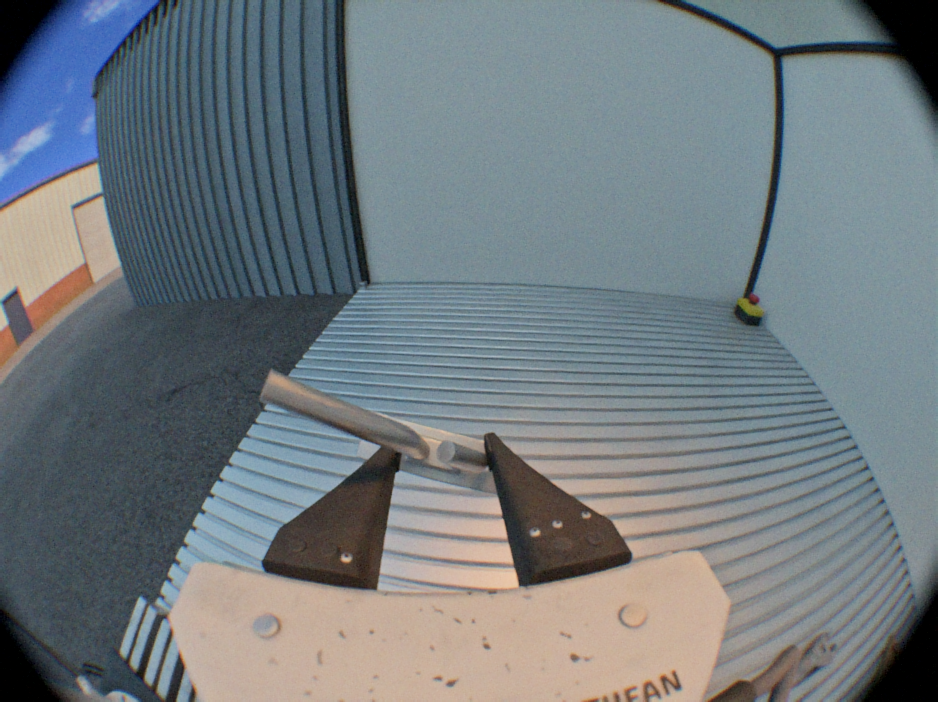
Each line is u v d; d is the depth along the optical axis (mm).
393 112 601
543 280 818
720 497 295
